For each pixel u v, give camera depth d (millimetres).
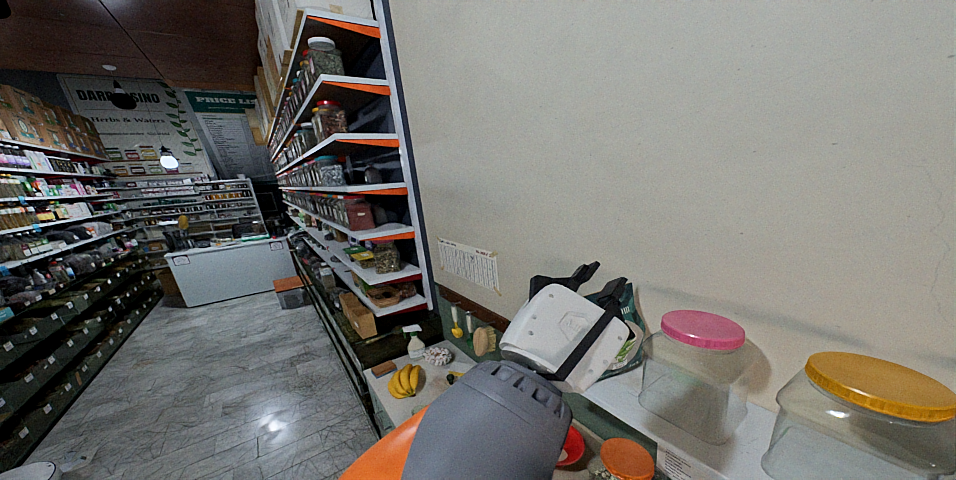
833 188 415
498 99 883
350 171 2322
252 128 4547
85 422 2146
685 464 702
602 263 743
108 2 1887
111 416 2187
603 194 693
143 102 5055
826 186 420
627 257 686
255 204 6133
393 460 215
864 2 359
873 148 380
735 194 502
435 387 1291
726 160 500
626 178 641
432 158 1284
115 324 3365
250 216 6128
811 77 406
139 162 5164
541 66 738
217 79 3330
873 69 366
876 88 367
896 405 322
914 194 365
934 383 344
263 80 2893
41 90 4124
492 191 1016
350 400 2180
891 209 381
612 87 616
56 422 2151
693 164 538
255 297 4352
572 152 730
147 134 5147
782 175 452
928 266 371
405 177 1499
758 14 429
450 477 195
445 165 1215
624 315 646
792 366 500
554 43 694
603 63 618
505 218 998
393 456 219
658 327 670
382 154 1737
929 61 336
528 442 221
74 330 2729
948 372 379
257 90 3232
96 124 4839
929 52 334
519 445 218
